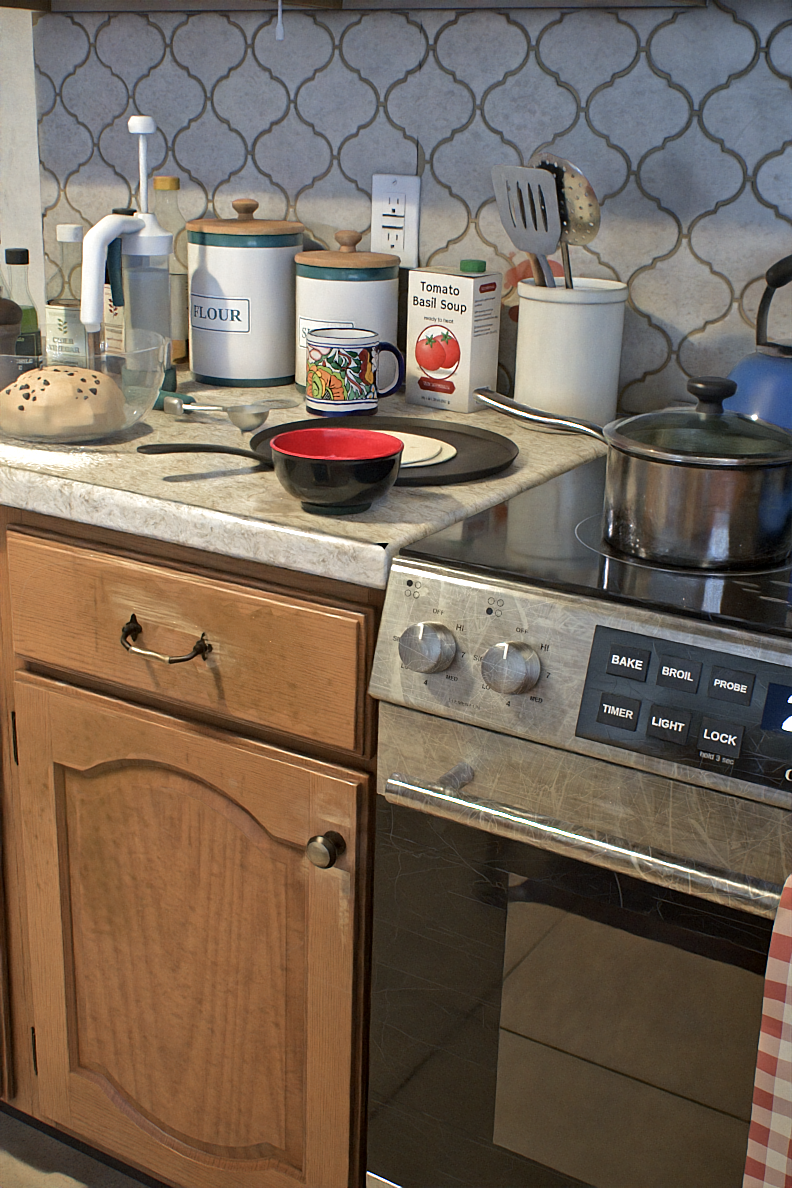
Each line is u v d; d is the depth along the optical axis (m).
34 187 2.125
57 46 2.024
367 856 1.305
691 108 1.586
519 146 1.700
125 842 1.461
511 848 1.164
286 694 1.292
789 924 0.959
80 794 1.478
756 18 1.523
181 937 1.454
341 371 1.629
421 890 1.225
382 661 1.176
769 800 1.018
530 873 1.160
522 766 1.136
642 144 1.622
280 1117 1.447
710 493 1.122
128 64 1.968
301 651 1.269
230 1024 1.450
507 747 1.139
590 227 1.459
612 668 1.074
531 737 1.110
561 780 1.120
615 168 1.646
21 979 1.642
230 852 1.385
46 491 1.363
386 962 1.268
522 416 1.305
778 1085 0.988
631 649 1.067
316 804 1.307
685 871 1.008
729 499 1.123
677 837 1.079
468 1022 1.236
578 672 1.091
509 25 1.668
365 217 1.835
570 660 1.094
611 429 1.190
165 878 1.444
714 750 1.034
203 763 1.370
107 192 2.045
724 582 1.112
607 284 1.641
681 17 1.563
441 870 1.208
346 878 1.311
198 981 1.458
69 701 1.446
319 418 1.594
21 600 1.444
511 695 1.118
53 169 2.087
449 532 1.222
